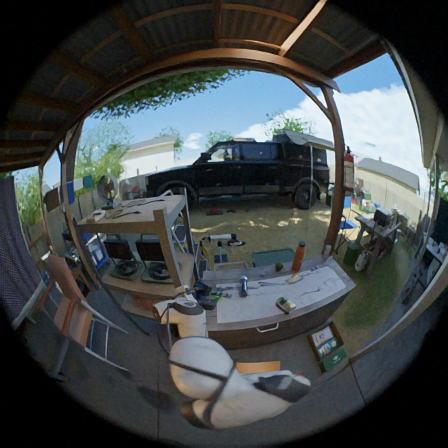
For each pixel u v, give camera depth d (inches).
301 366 17.02
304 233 108.77
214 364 4.33
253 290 34.67
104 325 28.79
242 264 73.17
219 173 143.70
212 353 5.59
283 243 98.44
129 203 29.94
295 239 101.76
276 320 24.47
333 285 29.48
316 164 146.41
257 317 26.24
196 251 61.79
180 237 54.00
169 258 20.99
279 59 19.22
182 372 3.24
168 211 22.46
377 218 41.29
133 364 15.46
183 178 143.40
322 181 150.34
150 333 35.80
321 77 20.15
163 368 19.76
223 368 4.05
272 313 26.65
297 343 29.50
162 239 19.85
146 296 24.52
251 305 29.93
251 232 117.56
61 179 28.04
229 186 148.74
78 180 88.25
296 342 30.16
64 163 27.20
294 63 19.17
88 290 43.95
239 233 117.27
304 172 146.27
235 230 122.61
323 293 28.17
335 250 79.94
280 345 31.10
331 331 27.18
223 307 29.94
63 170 27.89
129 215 21.66
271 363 16.11
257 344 31.33
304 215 144.72
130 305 30.32
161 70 23.36
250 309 28.78
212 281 38.87
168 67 23.18
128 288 24.31
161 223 19.03
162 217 18.75
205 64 24.39
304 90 26.42
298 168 144.66
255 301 31.01
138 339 30.57
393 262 36.35
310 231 110.67
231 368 4.26
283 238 104.26
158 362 22.25
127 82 22.48
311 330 33.16
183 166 155.93
